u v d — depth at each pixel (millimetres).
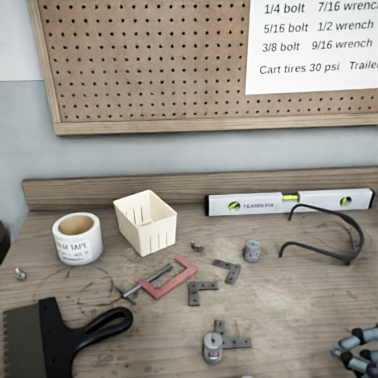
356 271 813
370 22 827
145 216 970
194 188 1021
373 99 921
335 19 818
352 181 1046
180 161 999
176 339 667
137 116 898
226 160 1007
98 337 651
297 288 770
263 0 788
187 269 806
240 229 945
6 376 605
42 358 631
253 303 736
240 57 873
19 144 942
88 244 817
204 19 801
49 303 724
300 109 919
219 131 963
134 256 858
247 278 795
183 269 820
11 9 791
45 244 899
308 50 847
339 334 675
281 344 657
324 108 923
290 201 1004
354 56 862
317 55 854
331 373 611
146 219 976
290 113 923
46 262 844
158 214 932
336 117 933
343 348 513
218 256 856
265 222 970
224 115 913
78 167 986
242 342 654
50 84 842
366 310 722
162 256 858
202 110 902
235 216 994
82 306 733
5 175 983
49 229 950
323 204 1004
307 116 926
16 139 935
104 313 686
